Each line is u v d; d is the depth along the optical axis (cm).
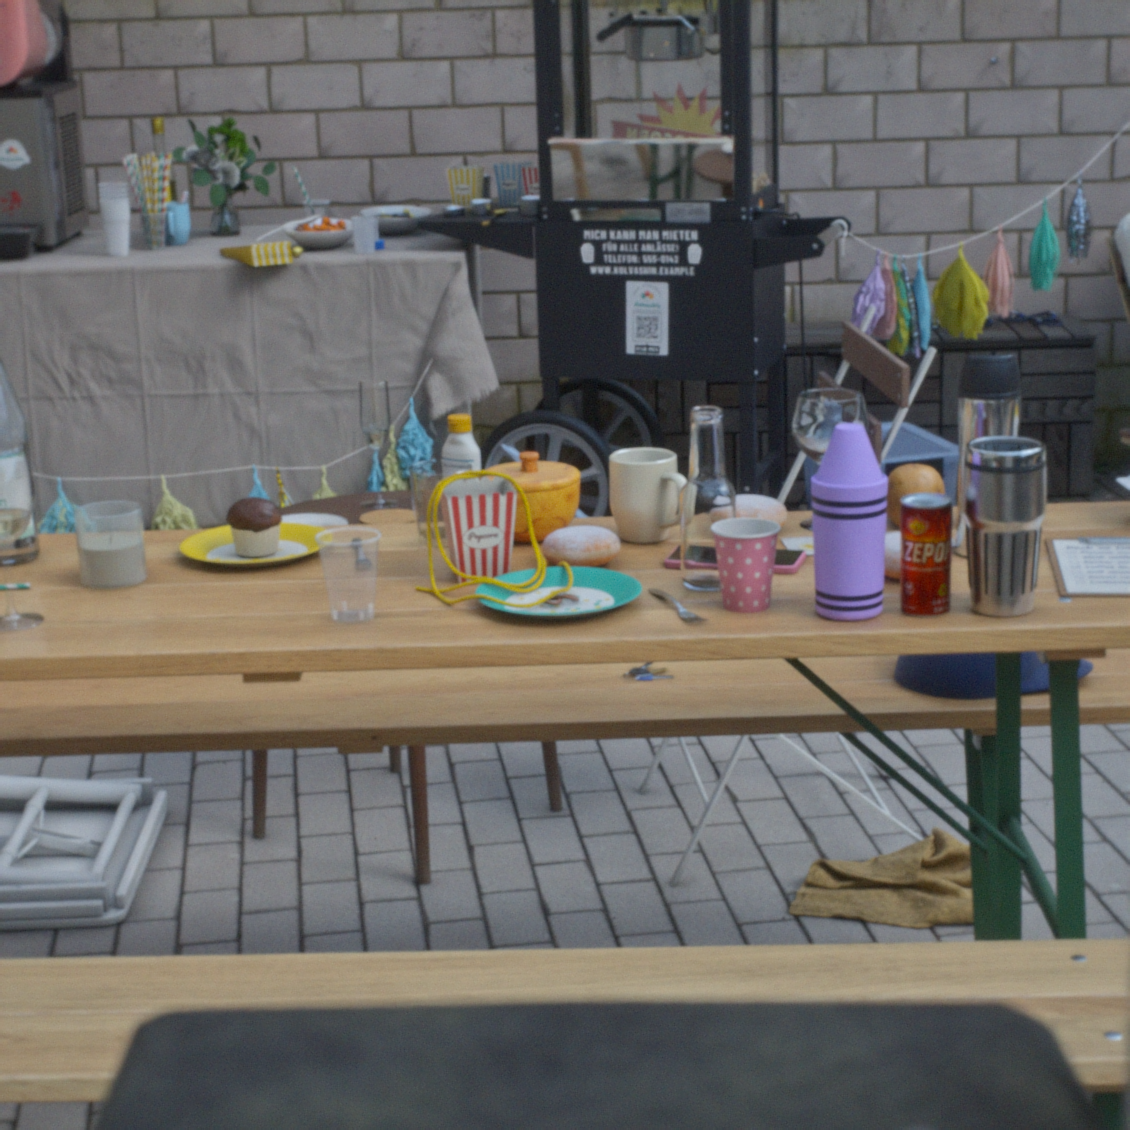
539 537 263.7
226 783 403.3
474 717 293.1
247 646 230.0
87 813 386.5
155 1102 61.4
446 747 418.6
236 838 378.4
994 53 587.0
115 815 375.4
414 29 587.1
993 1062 62.0
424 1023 65.3
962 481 251.8
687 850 352.9
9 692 309.2
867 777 371.7
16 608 246.1
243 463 537.5
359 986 218.7
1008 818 279.2
